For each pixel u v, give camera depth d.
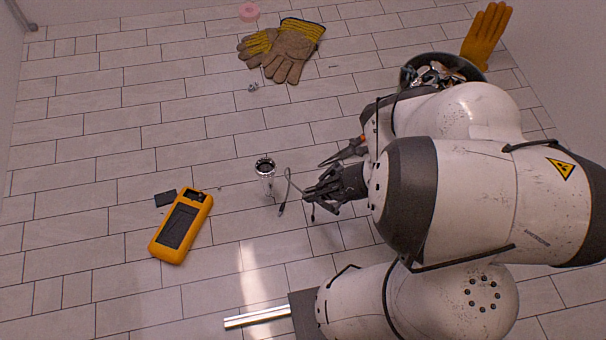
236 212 1.170
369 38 1.515
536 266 1.116
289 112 1.344
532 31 1.370
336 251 1.122
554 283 1.095
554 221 0.377
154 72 1.411
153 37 1.490
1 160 1.199
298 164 1.251
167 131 1.297
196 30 1.513
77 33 1.490
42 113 1.318
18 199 1.174
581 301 1.075
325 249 1.124
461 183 0.378
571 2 1.205
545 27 1.314
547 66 1.332
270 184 1.121
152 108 1.338
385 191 0.396
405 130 0.566
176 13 1.553
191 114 1.331
